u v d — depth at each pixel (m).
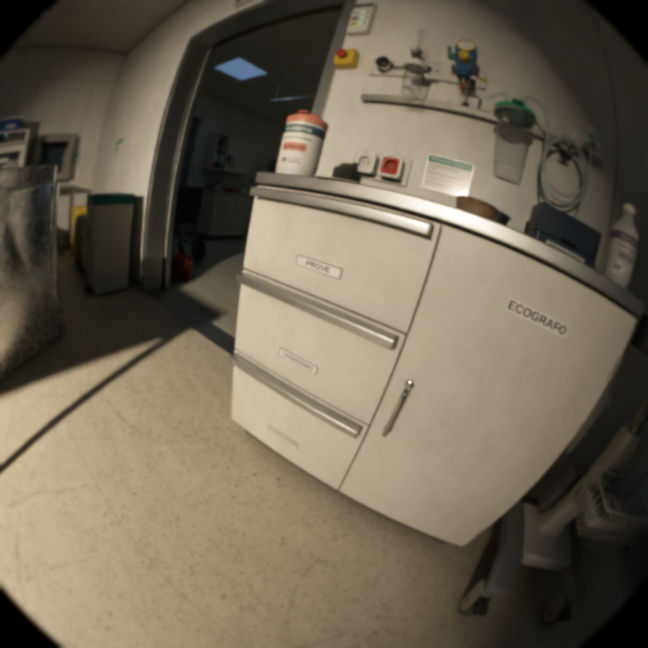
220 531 0.581
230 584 0.436
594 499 0.318
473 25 0.431
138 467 0.671
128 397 0.930
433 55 0.571
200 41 1.115
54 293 0.961
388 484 0.615
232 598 0.398
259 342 0.719
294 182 0.546
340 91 0.787
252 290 0.687
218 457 0.832
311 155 0.569
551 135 0.462
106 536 0.407
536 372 0.386
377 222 0.484
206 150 3.866
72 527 0.363
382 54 0.655
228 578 0.451
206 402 1.066
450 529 0.546
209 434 0.915
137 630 0.200
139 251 1.825
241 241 4.846
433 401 0.508
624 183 0.368
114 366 1.060
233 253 3.766
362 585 0.497
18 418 0.532
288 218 0.581
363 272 0.524
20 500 0.299
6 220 0.508
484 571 0.506
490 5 0.335
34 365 0.803
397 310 0.507
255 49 1.889
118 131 1.853
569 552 0.358
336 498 0.787
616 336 0.280
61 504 0.401
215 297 2.131
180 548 0.486
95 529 0.405
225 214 4.340
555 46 0.294
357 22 0.609
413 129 0.715
